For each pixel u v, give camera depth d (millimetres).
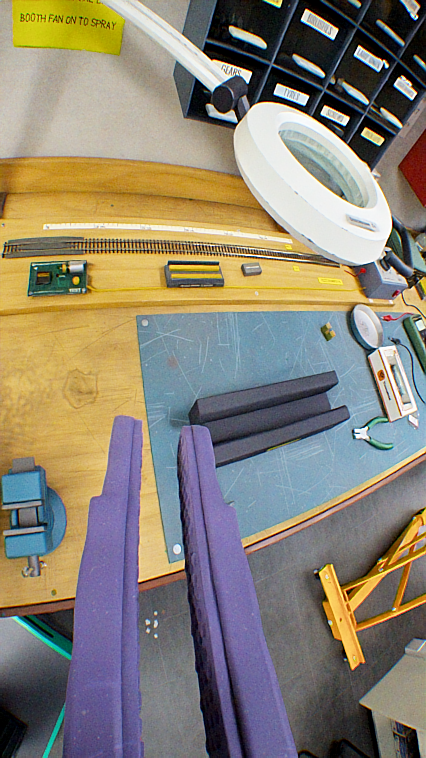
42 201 521
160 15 355
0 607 272
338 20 334
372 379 679
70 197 551
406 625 1344
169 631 992
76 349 445
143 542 380
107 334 476
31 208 505
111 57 387
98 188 575
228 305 596
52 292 435
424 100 561
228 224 693
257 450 432
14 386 385
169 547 388
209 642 54
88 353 451
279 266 676
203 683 52
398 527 1585
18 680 569
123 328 491
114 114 473
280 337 613
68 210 537
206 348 536
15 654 599
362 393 647
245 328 587
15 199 498
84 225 517
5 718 488
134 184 599
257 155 202
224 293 581
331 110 430
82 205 555
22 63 332
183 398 483
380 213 233
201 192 671
